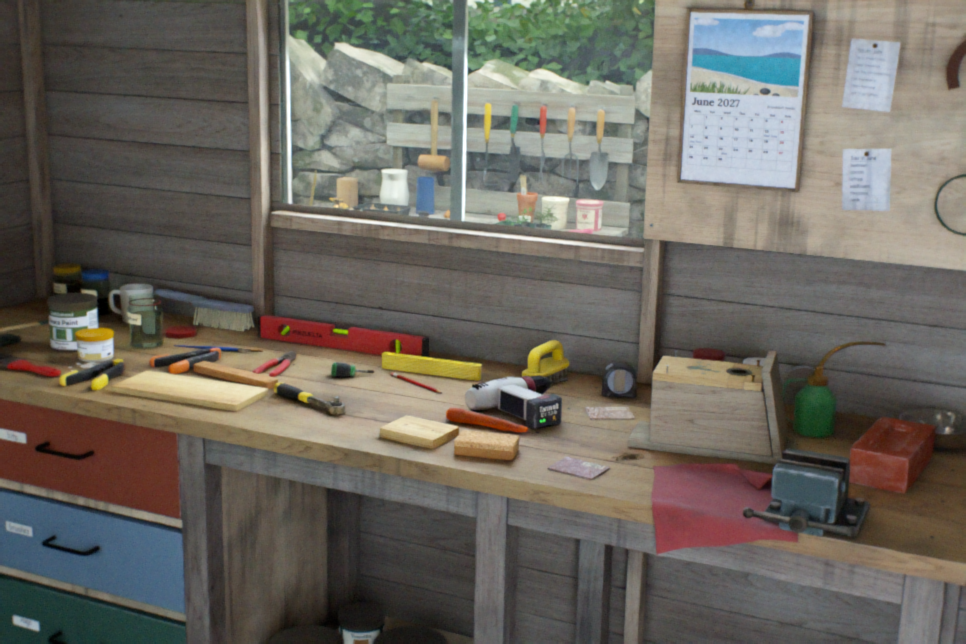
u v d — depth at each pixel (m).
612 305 2.834
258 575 2.904
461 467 2.273
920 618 2.006
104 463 2.672
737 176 2.587
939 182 2.440
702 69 2.571
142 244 3.357
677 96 2.618
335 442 2.386
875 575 2.027
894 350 2.595
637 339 2.826
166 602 2.681
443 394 2.686
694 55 2.572
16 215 3.391
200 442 2.548
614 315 2.837
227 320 3.170
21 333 3.088
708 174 2.611
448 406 2.608
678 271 2.753
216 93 3.158
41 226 3.435
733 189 2.610
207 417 2.510
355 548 3.184
